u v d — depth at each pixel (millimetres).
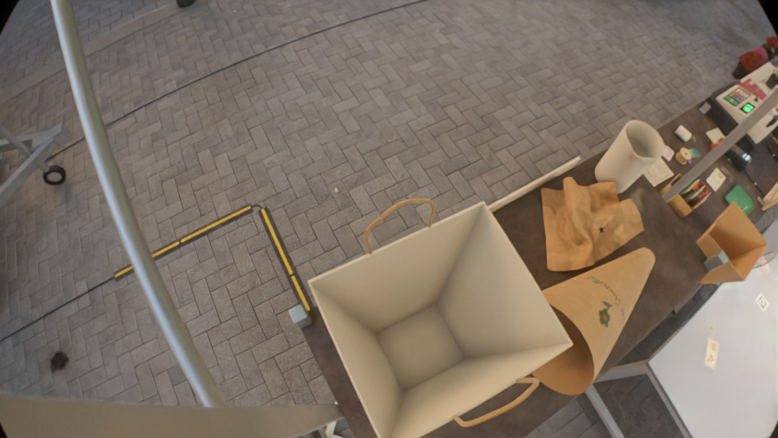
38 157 2185
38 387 1914
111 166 220
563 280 826
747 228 1251
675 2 4096
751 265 1164
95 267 2301
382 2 3580
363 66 3143
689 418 1199
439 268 664
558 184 937
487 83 3090
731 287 1441
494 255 574
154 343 2106
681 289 817
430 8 3554
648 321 783
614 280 689
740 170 1707
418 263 611
